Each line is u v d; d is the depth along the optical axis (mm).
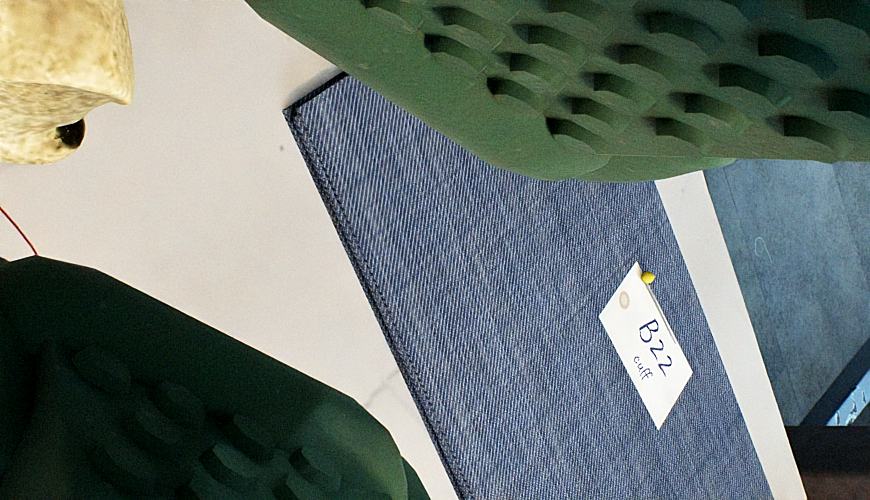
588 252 427
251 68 340
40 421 61
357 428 77
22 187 291
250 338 332
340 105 355
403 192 369
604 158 77
